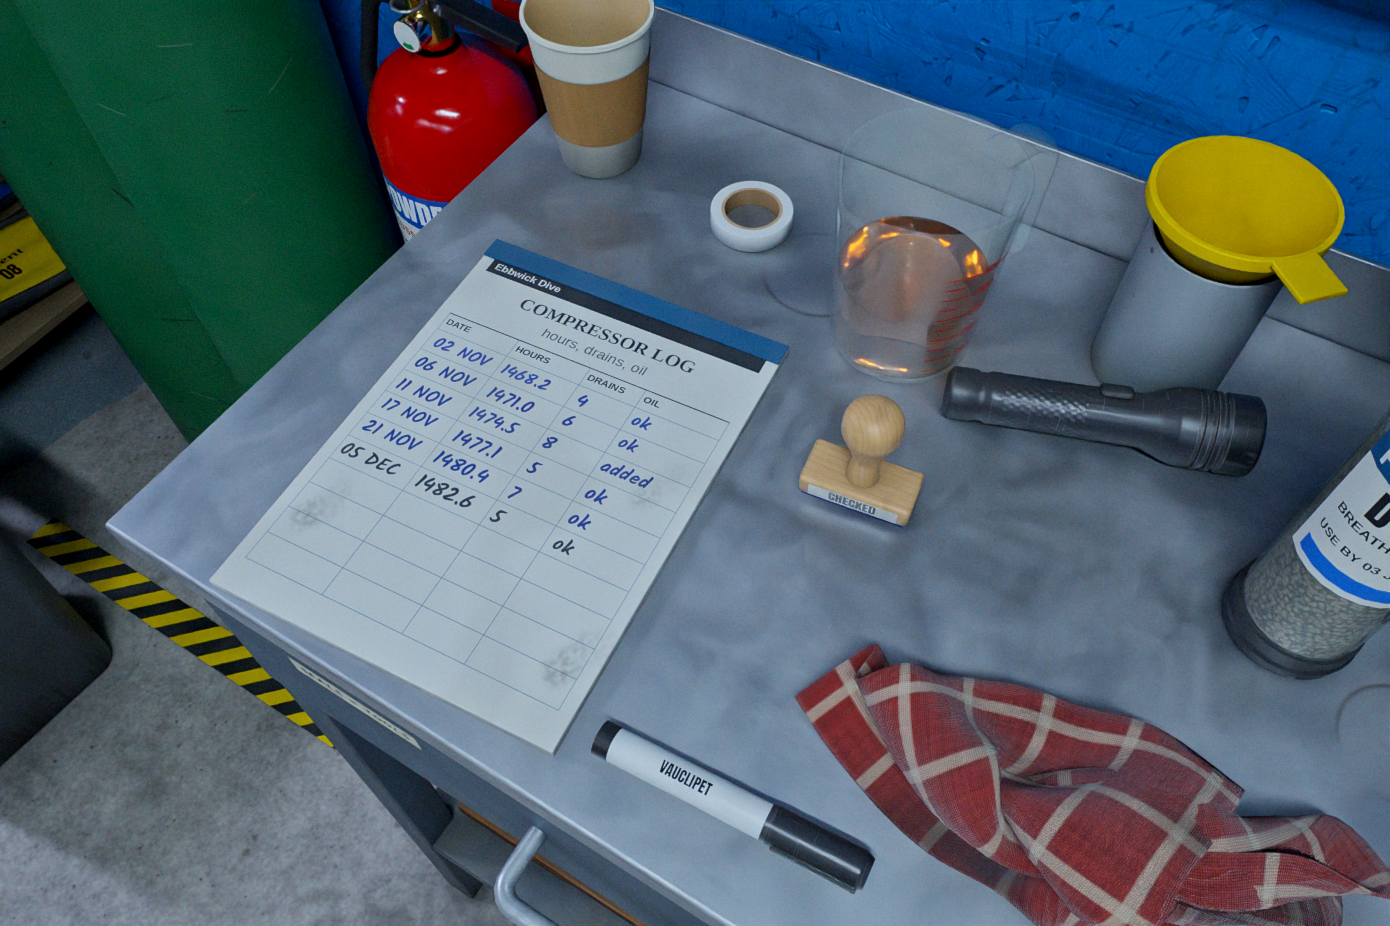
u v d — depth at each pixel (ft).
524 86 2.997
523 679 1.693
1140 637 1.756
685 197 2.351
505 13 3.091
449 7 2.693
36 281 5.345
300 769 4.497
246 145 3.095
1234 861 1.381
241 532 1.872
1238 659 1.734
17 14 3.210
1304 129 2.140
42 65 3.350
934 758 1.494
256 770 4.495
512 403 2.002
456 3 2.701
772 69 2.370
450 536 1.840
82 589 4.977
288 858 4.294
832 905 1.523
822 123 2.406
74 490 5.287
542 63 2.148
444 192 2.991
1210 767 1.486
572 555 1.819
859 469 1.821
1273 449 1.967
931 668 1.726
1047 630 1.763
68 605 4.419
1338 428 1.994
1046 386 1.917
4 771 4.495
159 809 4.405
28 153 3.594
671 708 1.689
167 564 1.839
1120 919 1.334
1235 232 1.857
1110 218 2.186
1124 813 1.398
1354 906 1.521
